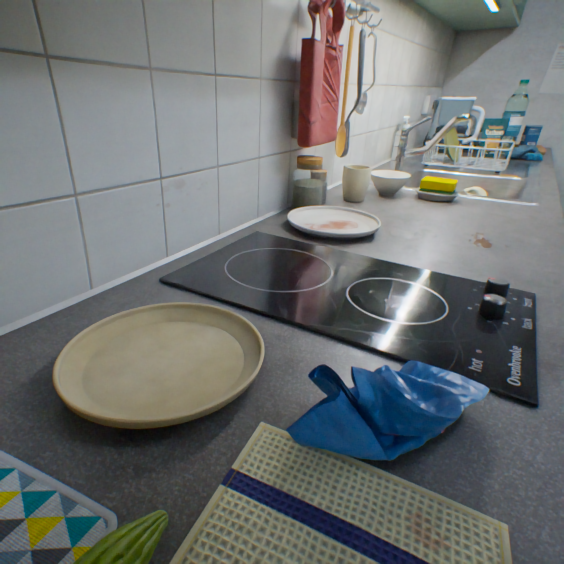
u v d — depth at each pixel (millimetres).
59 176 520
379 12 1326
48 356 467
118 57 555
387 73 1545
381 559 285
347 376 455
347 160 1402
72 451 355
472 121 1378
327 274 687
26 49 463
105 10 529
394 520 309
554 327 580
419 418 352
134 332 504
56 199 523
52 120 499
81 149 537
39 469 340
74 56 507
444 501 325
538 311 619
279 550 285
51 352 474
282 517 305
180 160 693
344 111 1110
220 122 762
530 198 1259
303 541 291
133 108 591
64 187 529
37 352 473
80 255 570
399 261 771
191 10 647
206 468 342
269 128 916
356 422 342
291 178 1067
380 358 489
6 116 459
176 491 323
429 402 387
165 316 532
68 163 526
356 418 342
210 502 313
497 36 2331
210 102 727
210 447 360
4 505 312
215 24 698
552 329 574
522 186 1516
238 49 763
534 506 334
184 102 673
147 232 666
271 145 940
